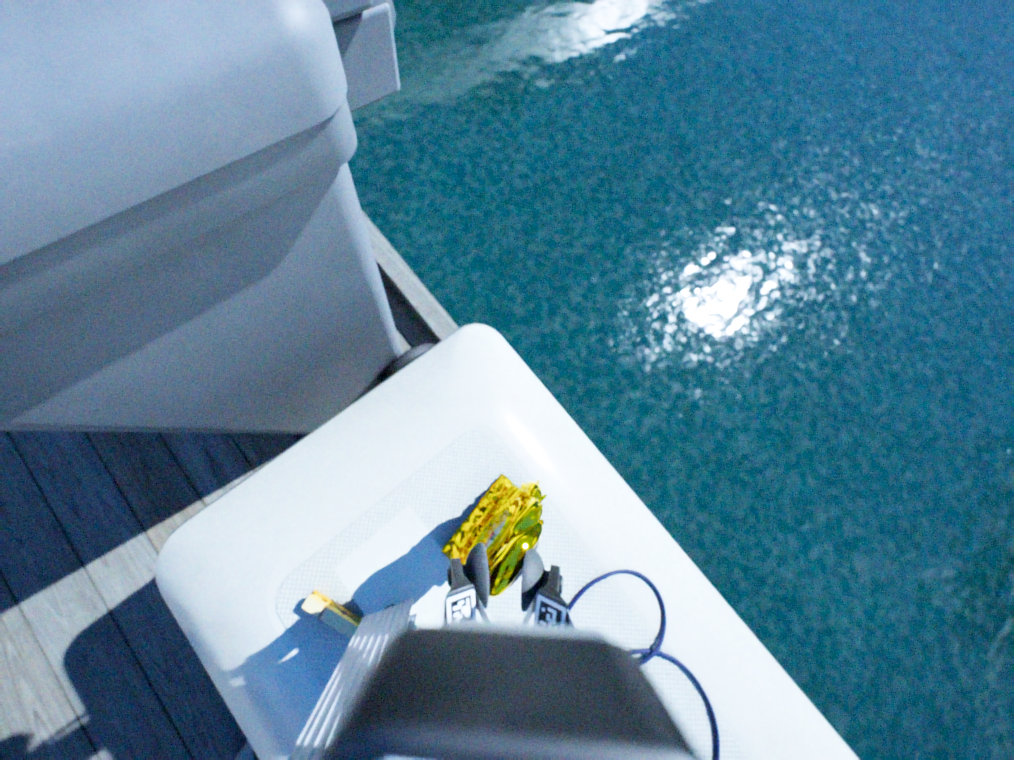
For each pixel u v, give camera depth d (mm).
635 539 394
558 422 444
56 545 818
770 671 401
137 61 171
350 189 336
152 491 871
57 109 164
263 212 285
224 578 331
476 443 388
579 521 382
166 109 182
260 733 323
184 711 767
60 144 168
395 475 370
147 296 278
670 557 416
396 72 292
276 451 931
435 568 349
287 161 249
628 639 355
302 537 344
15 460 852
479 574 205
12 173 164
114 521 844
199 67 183
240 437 929
